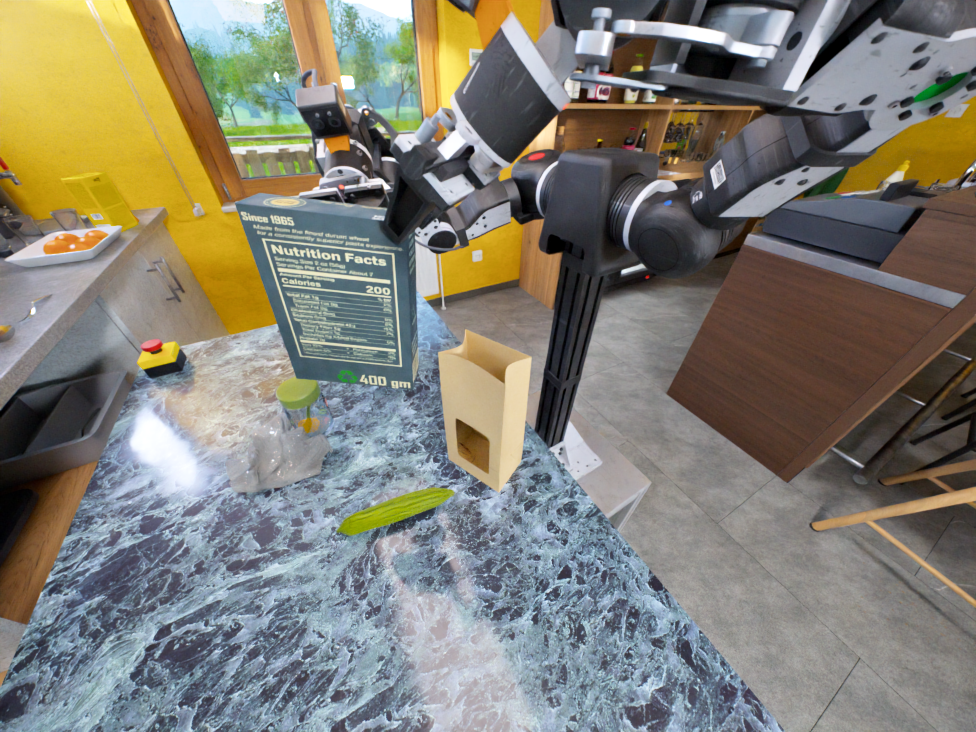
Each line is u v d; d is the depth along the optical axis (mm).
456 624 431
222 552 498
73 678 385
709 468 1446
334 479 596
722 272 3140
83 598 449
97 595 452
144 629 423
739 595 1070
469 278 2593
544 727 359
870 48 166
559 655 407
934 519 1268
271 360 868
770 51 162
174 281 1471
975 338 2275
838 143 245
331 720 362
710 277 3046
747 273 1294
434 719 364
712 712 369
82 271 941
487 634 423
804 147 253
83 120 1280
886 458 1252
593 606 448
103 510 546
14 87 1164
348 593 458
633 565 488
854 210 1039
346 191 354
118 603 445
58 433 904
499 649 412
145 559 488
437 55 1781
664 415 1691
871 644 970
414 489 582
